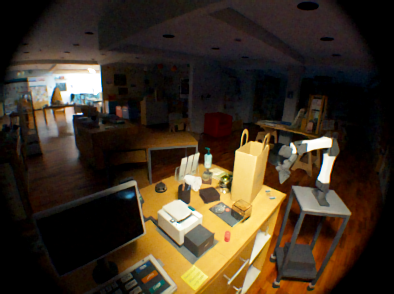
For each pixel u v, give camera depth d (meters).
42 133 5.682
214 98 6.257
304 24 2.065
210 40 2.651
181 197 1.031
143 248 0.741
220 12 1.770
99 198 0.484
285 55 3.362
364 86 8.152
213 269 0.658
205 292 0.626
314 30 2.218
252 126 7.792
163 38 3.267
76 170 3.292
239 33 2.209
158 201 1.070
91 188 2.746
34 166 3.313
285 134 5.145
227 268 0.721
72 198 2.454
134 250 0.727
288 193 2.803
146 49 4.058
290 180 3.220
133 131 3.491
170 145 1.952
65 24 3.130
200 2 1.487
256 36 2.370
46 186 2.678
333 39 2.427
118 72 9.889
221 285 0.731
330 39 2.464
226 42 2.724
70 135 5.553
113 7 2.589
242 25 2.088
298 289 1.319
